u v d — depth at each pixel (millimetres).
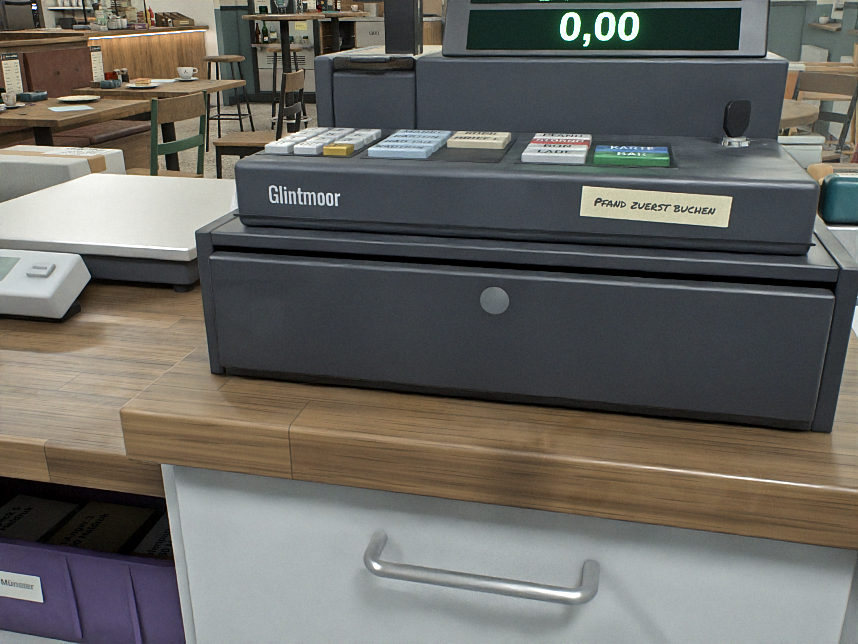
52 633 1009
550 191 500
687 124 619
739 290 471
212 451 534
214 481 572
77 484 706
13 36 7724
